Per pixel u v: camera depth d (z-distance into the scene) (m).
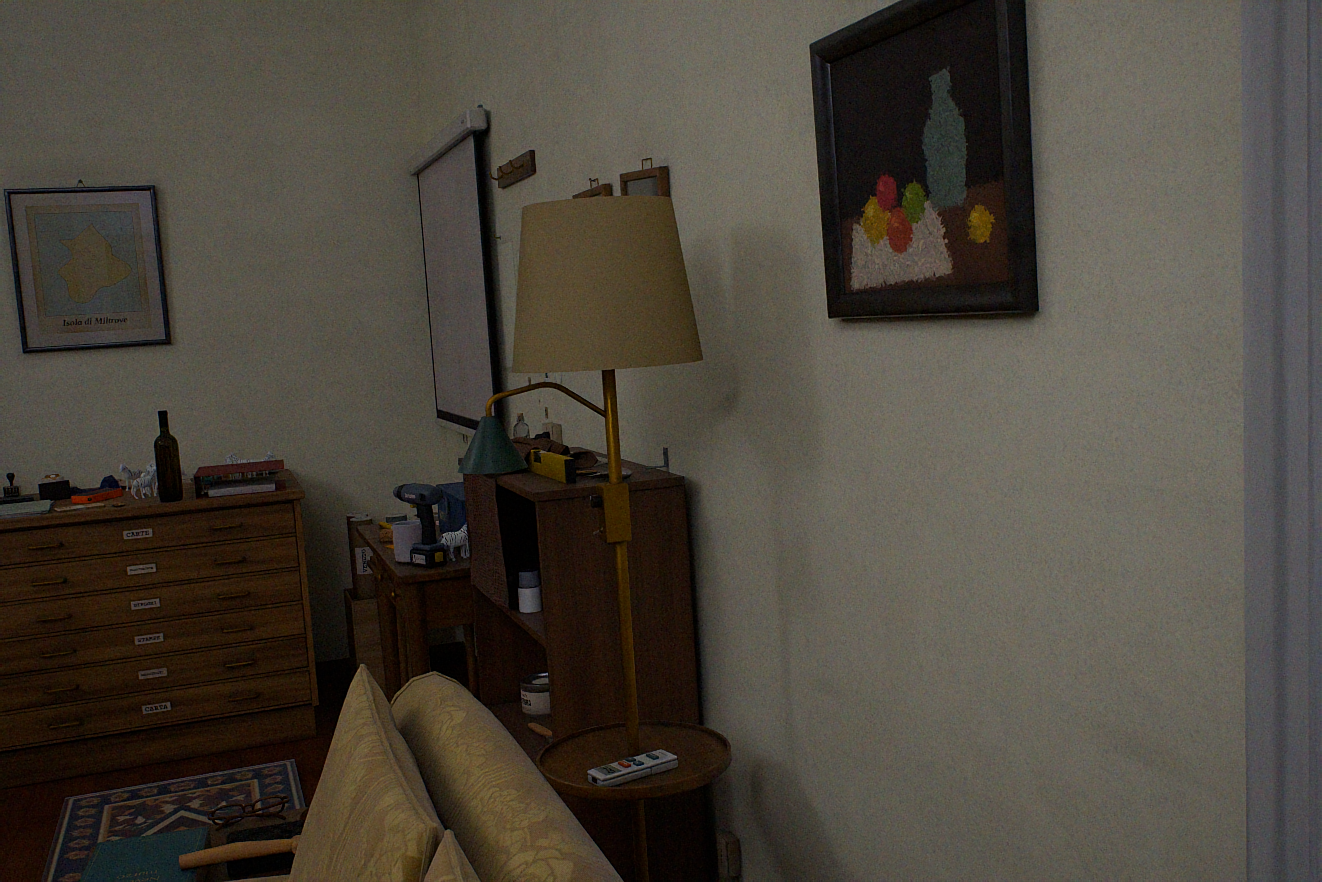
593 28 2.896
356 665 4.769
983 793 1.672
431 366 5.117
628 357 2.010
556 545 2.462
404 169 5.021
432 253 4.820
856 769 2.010
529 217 2.072
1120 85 1.305
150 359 4.763
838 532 1.991
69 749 4.123
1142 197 1.291
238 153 4.811
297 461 4.971
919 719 1.810
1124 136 1.307
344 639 5.085
